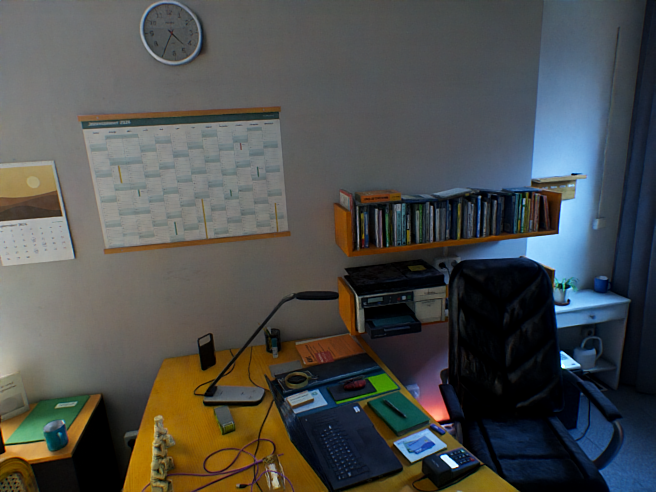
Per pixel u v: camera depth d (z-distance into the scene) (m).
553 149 2.689
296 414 1.720
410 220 2.057
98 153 1.941
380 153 2.190
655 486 2.190
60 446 1.804
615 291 2.943
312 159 2.132
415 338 2.498
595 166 2.775
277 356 2.161
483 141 2.279
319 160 2.140
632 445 2.465
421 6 2.052
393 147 2.195
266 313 2.285
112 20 1.828
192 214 2.085
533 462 1.742
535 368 2.013
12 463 1.364
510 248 2.470
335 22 1.997
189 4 1.868
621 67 2.640
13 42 1.781
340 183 2.189
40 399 2.169
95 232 2.024
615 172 2.814
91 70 1.859
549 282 2.037
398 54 2.086
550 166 2.714
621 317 2.811
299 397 1.789
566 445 1.832
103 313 2.123
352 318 2.088
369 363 2.025
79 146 1.922
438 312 2.129
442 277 2.092
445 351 2.559
